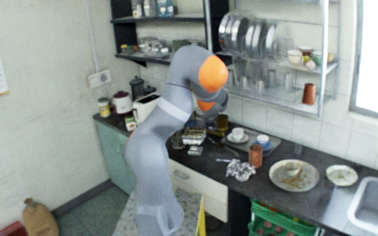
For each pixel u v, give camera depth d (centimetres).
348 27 126.6
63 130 229.4
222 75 105.0
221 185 156.4
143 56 223.5
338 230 108.3
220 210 166.3
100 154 265.0
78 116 237.4
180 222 125.8
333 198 127.1
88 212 248.1
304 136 172.6
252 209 160.6
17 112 193.5
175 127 109.9
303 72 156.8
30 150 209.2
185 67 106.0
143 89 253.8
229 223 168.5
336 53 135.5
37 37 189.9
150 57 217.4
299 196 132.6
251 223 173.8
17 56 181.9
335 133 155.5
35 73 197.3
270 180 147.1
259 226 180.2
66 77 219.2
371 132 137.5
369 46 128.2
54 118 220.2
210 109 144.0
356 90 143.1
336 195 128.6
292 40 144.5
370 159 142.9
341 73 139.5
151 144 108.0
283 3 148.0
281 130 184.0
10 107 187.9
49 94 211.4
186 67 105.9
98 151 262.5
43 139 216.6
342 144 154.3
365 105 142.6
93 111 247.8
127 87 268.9
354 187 131.4
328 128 157.9
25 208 214.3
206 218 207.6
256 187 143.2
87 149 252.6
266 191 139.5
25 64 188.8
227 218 167.1
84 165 254.1
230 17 149.0
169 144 190.6
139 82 268.1
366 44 129.1
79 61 224.1
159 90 261.7
